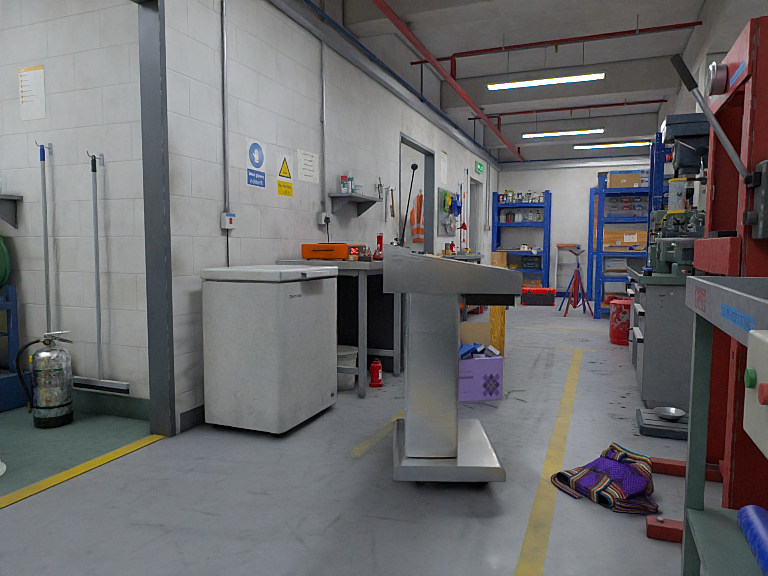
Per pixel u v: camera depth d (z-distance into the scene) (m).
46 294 3.091
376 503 2.018
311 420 2.977
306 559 1.655
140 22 2.579
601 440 2.690
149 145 2.612
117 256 2.959
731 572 1.146
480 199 9.547
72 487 2.139
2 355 3.369
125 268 2.944
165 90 2.590
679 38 5.437
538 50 5.788
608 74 6.151
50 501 2.021
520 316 7.508
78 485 2.157
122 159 2.896
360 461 2.412
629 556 1.680
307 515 1.926
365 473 2.285
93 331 3.066
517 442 2.657
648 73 6.002
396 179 5.522
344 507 1.986
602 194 7.181
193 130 2.781
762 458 1.639
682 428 2.717
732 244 1.627
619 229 9.928
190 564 1.626
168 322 2.659
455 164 7.684
